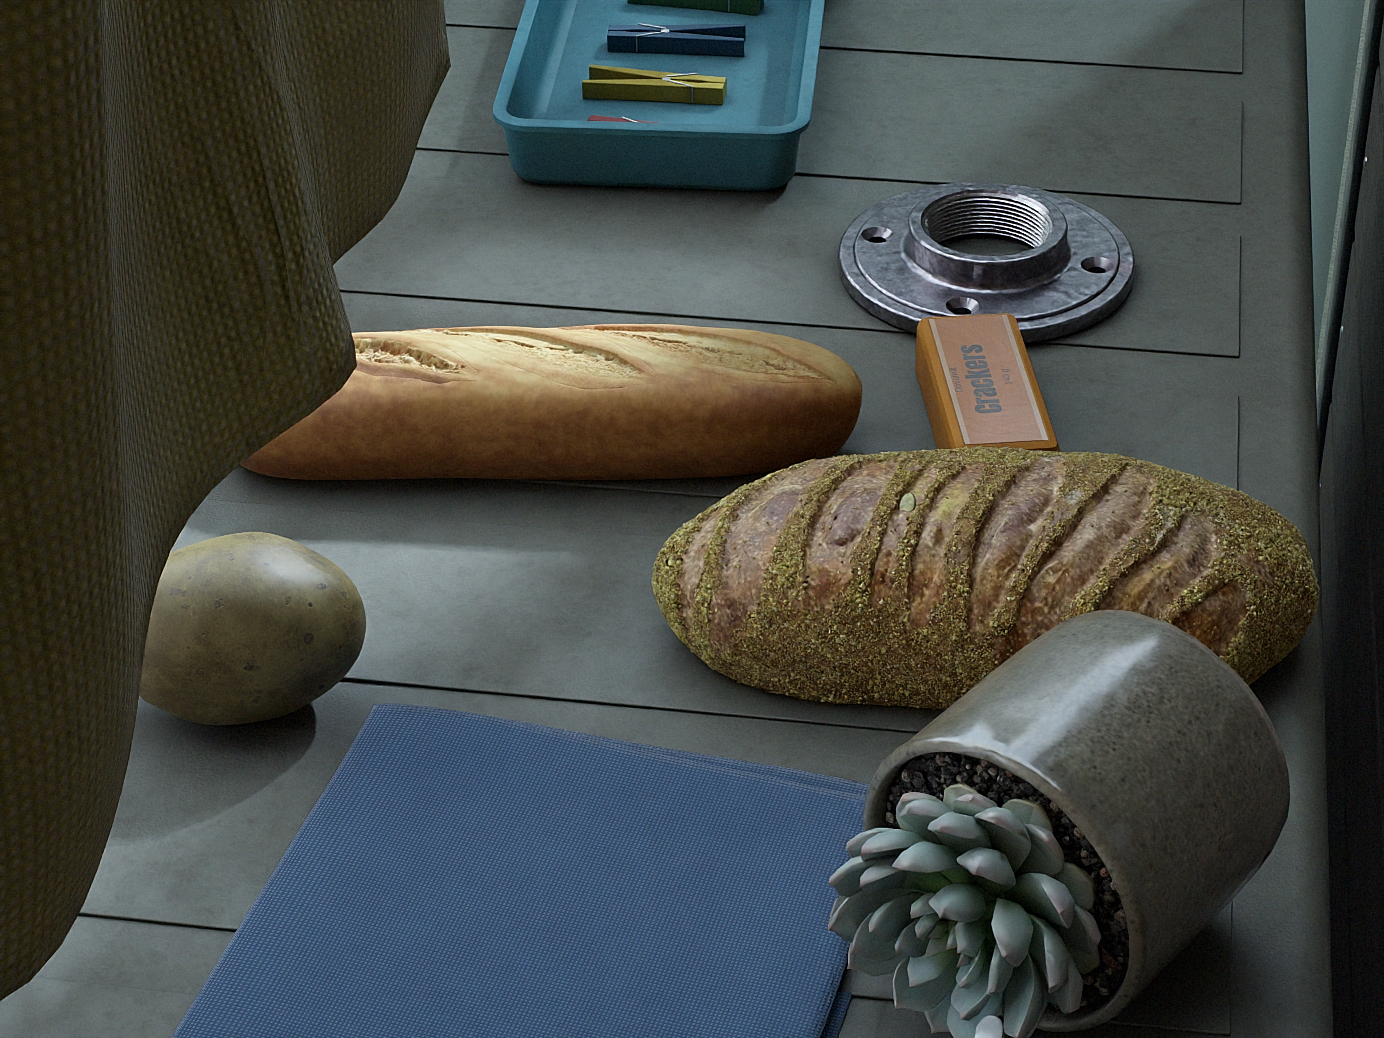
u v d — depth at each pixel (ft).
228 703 3.531
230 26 0.922
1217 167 4.767
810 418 3.985
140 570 0.918
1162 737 3.054
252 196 0.959
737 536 3.637
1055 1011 3.150
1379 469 5.131
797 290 4.464
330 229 1.095
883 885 3.049
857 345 4.341
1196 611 3.534
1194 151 4.813
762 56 5.099
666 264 4.533
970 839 2.993
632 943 3.277
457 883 3.362
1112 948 3.044
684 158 4.680
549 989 3.220
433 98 1.220
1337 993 5.089
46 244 0.671
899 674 3.582
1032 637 3.535
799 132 4.638
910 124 4.902
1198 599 3.528
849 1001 3.222
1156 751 3.040
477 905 3.332
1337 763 5.460
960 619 3.537
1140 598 3.532
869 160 4.801
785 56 5.098
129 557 0.774
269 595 3.505
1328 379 6.346
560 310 4.434
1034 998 2.989
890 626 3.554
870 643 3.561
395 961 3.259
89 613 0.748
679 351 4.009
